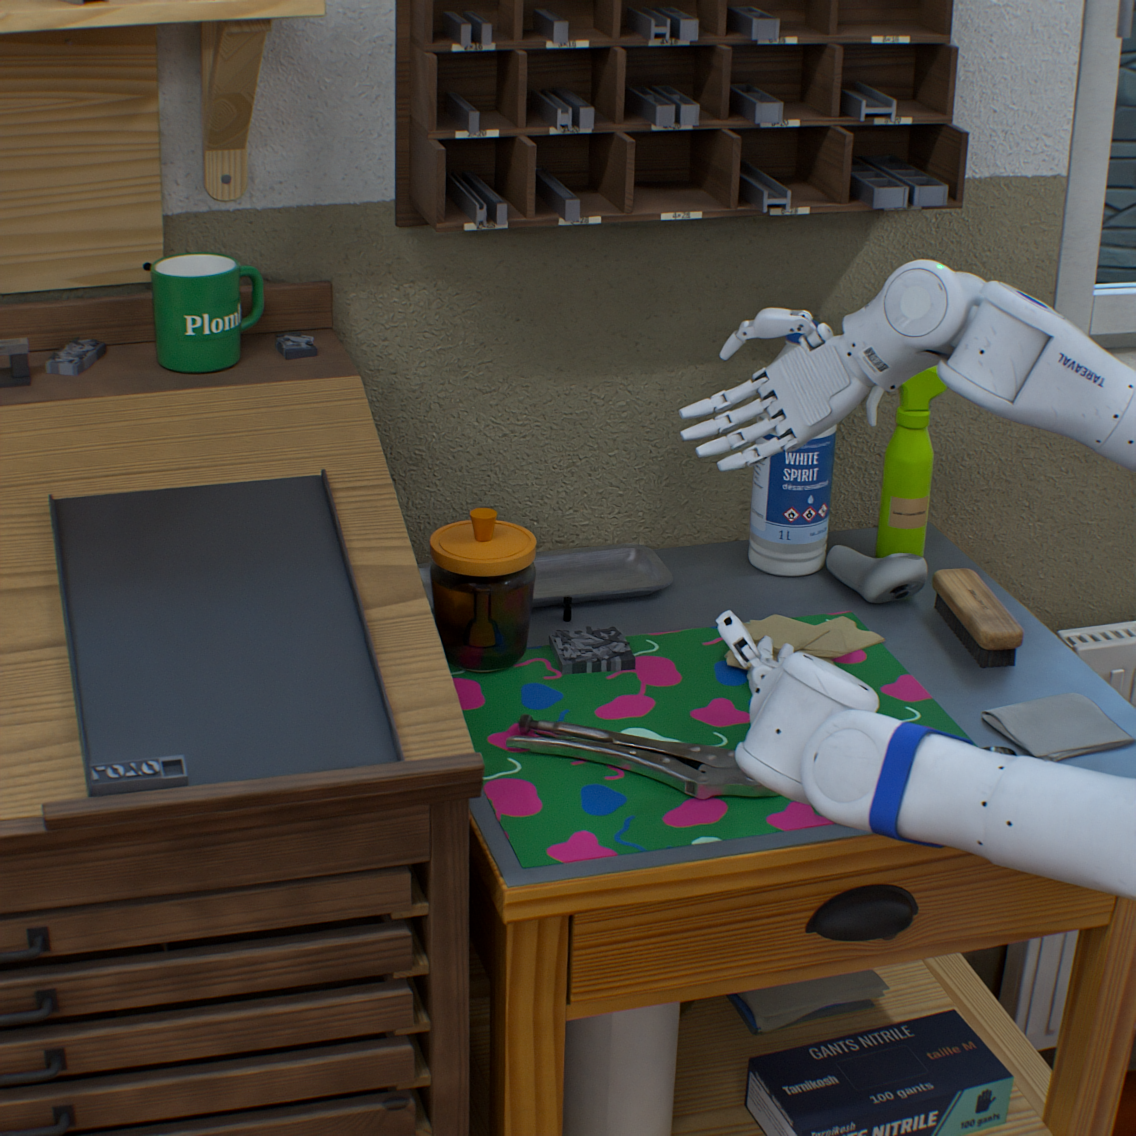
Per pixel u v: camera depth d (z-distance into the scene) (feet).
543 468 6.846
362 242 6.328
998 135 6.812
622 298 6.668
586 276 6.598
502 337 6.603
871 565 6.658
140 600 5.175
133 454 5.577
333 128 6.145
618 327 6.708
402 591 5.327
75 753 4.795
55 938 4.830
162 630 5.111
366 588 5.318
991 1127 6.423
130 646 5.057
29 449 5.539
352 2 5.995
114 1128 5.306
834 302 6.901
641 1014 5.960
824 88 6.316
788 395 5.948
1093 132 7.100
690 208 6.193
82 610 5.124
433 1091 5.362
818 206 6.281
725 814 5.458
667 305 6.726
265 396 5.822
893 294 5.628
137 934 4.893
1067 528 7.592
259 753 4.865
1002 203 6.928
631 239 6.589
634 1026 5.972
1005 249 7.008
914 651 6.374
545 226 6.484
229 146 6.005
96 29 5.756
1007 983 8.295
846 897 5.545
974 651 6.343
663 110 6.071
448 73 6.144
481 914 5.642
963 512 7.420
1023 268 7.061
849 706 4.835
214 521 5.418
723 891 5.313
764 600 6.682
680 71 6.357
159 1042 5.047
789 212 6.259
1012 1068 6.706
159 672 5.008
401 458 6.679
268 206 6.190
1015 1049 6.801
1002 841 4.492
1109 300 7.416
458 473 6.762
